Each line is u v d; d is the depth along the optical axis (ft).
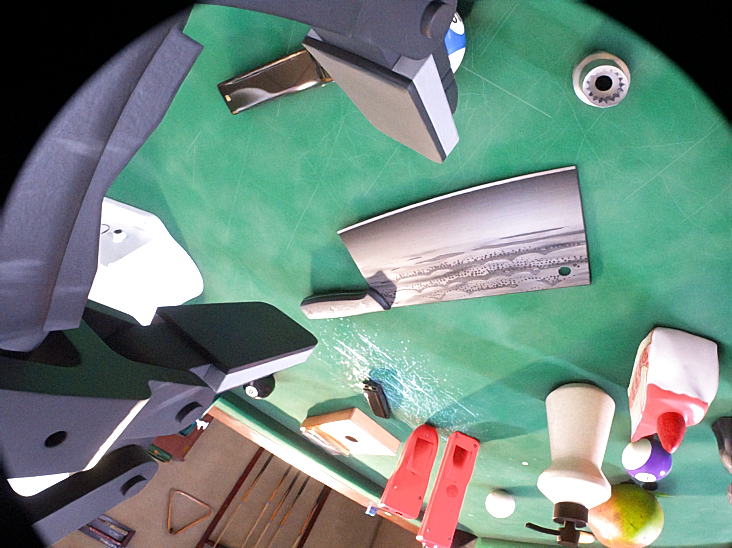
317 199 1.039
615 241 0.824
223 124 0.936
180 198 1.229
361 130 0.834
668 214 0.727
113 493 0.185
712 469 1.366
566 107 0.648
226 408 2.578
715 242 0.725
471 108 0.715
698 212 0.695
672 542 2.134
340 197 1.007
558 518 1.007
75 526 0.168
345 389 1.948
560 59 0.586
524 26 0.562
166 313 0.226
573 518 0.972
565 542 0.959
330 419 2.184
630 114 0.612
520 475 2.036
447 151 0.257
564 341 1.131
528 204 0.825
